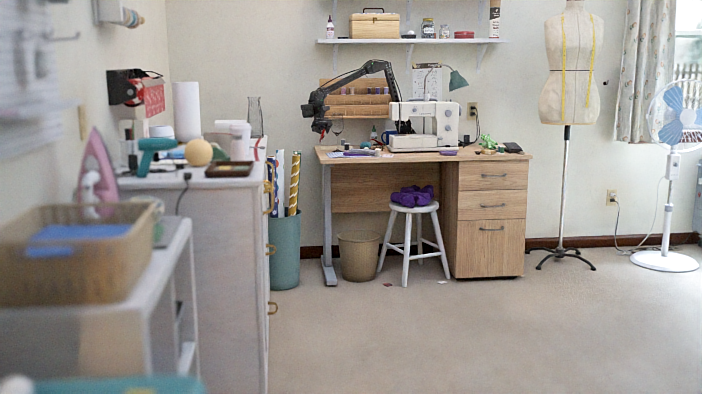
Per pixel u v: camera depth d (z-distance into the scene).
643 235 4.483
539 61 4.161
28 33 1.636
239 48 3.933
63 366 1.271
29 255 1.288
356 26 3.775
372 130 4.038
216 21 3.886
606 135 4.314
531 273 3.926
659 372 2.678
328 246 3.917
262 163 2.410
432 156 3.590
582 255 4.281
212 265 2.126
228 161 2.311
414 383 2.597
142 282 1.416
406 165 4.014
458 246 3.714
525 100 4.202
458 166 3.632
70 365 1.272
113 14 2.320
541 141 4.271
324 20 3.956
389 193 4.038
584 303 3.439
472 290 3.641
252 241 2.125
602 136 4.312
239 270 2.140
